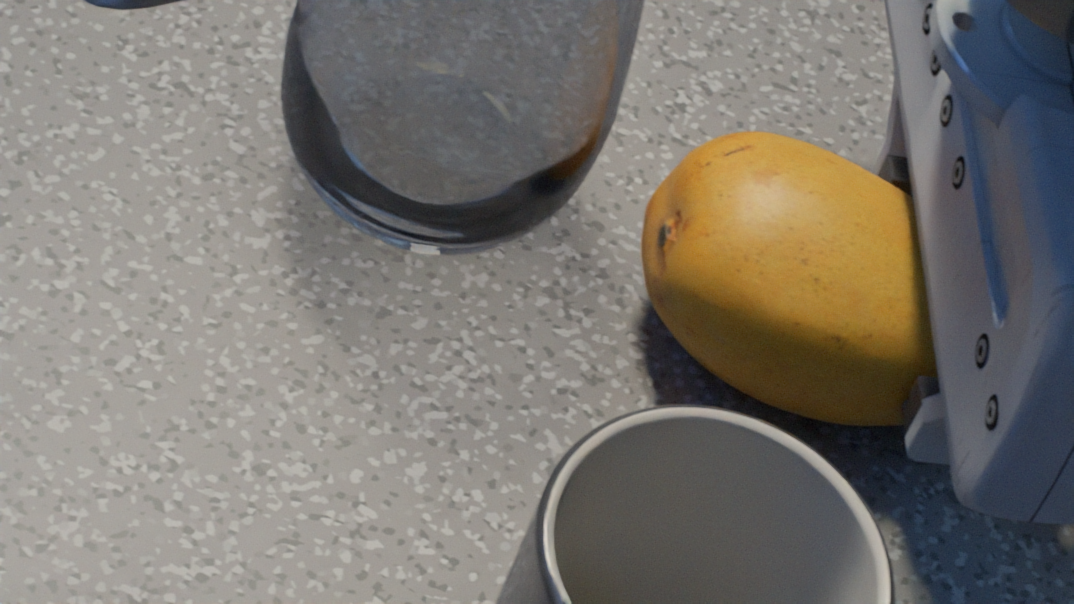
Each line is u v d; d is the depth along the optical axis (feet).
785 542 1.946
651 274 2.249
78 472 2.094
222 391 2.177
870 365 2.186
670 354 2.319
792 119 2.532
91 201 2.263
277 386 2.194
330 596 2.084
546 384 2.265
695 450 1.913
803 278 2.166
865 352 2.180
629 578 2.047
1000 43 1.996
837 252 2.173
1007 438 1.891
